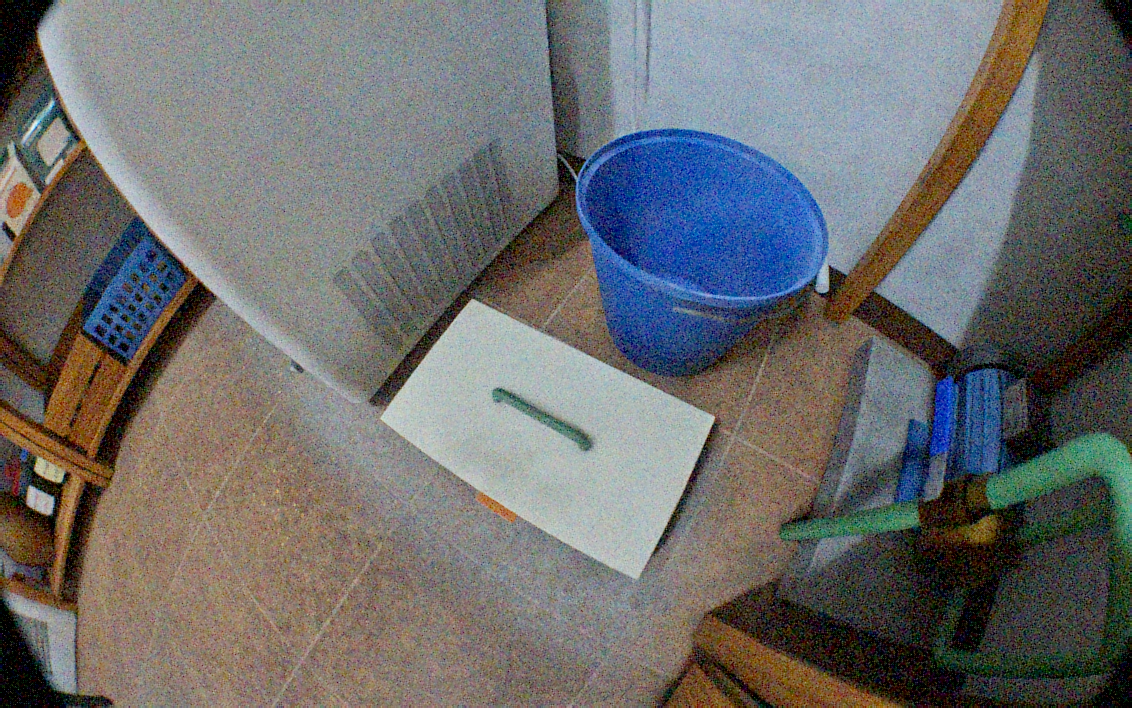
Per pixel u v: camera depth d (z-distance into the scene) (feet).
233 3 0.364
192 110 0.452
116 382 1.411
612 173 1.456
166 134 0.420
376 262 1.297
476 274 1.931
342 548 1.397
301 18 0.551
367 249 1.228
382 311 1.448
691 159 1.519
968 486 0.512
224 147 0.589
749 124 1.508
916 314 1.637
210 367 1.870
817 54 1.045
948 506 0.541
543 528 1.110
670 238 1.895
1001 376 0.918
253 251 0.819
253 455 1.593
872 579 1.094
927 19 0.612
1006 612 0.686
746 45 1.196
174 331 2.045
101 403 1.277
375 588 1.318
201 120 0.490
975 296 1.274
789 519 1.439
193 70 0.391
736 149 1.420
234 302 0.843
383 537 1.437
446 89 1.131
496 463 1.215
